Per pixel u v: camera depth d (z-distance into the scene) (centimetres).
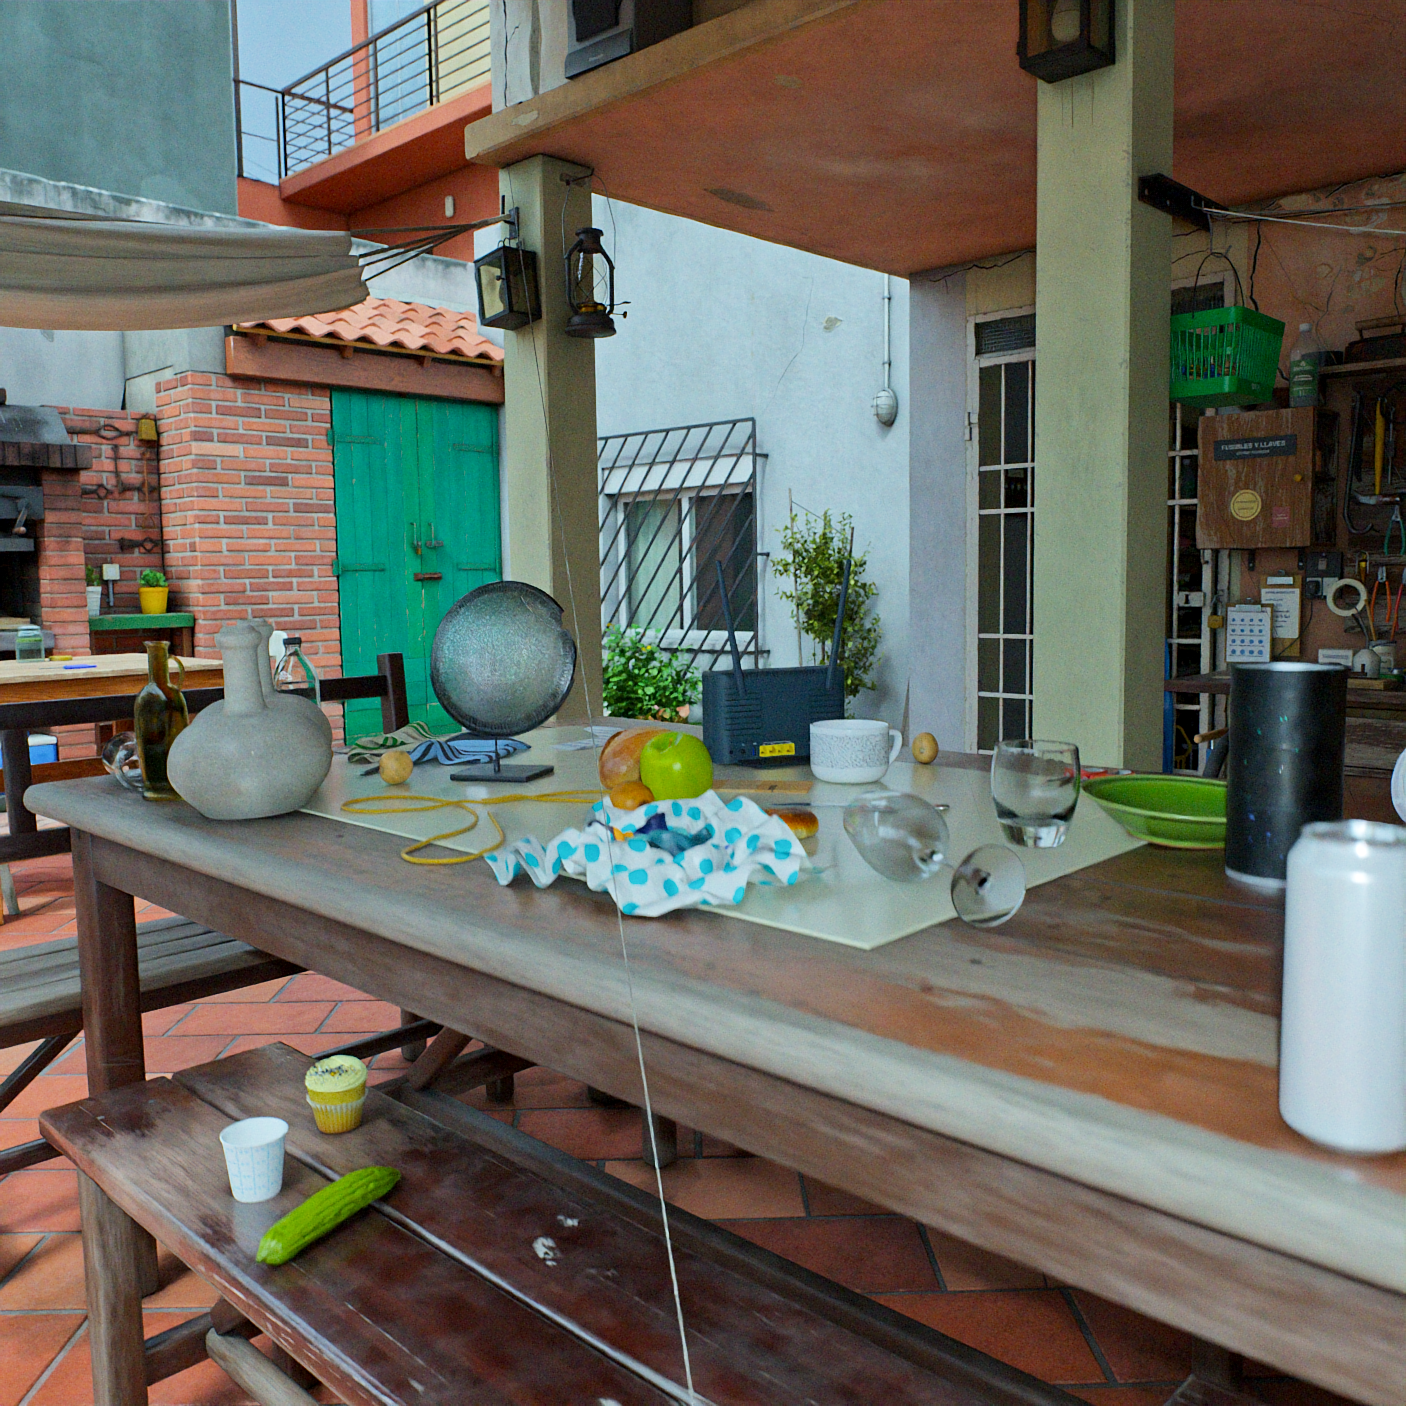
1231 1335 67.0
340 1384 100.6
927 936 100.1
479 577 791.6
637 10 296.2
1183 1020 80.5
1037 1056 75.0
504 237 349.0
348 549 724.0
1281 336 248.3
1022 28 224.0
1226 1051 75.2
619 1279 112.1
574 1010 104.3
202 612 663.6
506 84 363.3
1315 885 61.2
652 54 288.7
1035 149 339.4
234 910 147.7
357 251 810.1
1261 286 390.9
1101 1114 66.8
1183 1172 62.2
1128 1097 68.9
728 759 186.7
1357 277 371.4
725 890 108.9
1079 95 229.3
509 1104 256.8
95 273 272.2
